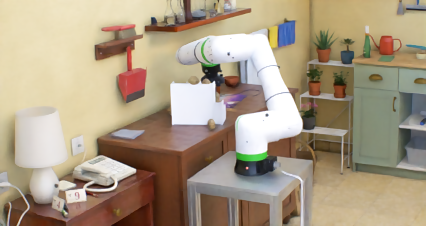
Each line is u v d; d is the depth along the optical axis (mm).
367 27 4985
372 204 4610
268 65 3170
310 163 3154
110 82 3398
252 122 2977
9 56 2792
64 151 2796
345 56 5294
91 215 2802
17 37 2819
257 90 4147
